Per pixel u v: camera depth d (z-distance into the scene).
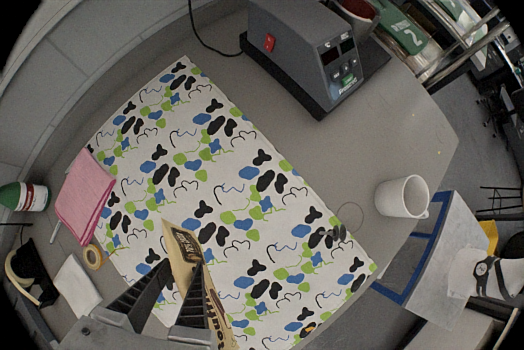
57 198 0.311
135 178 0.360
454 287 0.365
